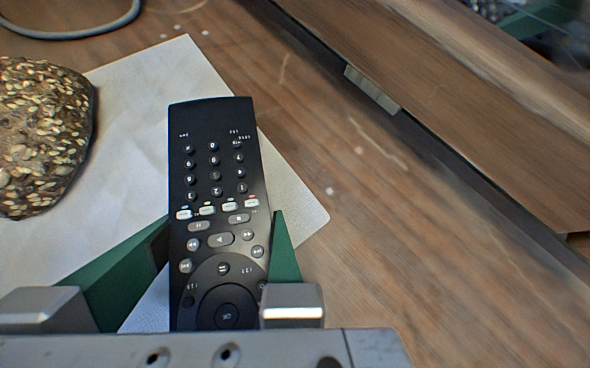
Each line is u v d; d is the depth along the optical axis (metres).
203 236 0.113
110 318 0.079
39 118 0.125
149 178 0.148
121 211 0.139
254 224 0.118
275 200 0.150
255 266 0.111
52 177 0.127
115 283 0.081
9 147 0.118
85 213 0.137
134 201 0.142
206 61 0.187
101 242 0.132
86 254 0.129
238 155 0.127
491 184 0.187
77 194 0.141
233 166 0.127
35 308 0.058
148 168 0.150
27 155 0.120
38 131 0.124
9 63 0.130
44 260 0.127
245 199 0.122
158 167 0.151
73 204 0.138
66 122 0.134
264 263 0.112
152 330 0.120
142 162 0.151
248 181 0.126
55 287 0.065
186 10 0.206
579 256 0.171
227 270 0.106
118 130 0.158
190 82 0.178
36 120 0.123
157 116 0.165
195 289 0.105
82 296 0.067
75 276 0.074
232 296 0.103
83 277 0.074
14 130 0.119
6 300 0.060
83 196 0.141
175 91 0.174
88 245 0.131
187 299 0.101
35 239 0.130
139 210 0.141
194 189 0.121
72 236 0.132
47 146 0.126
